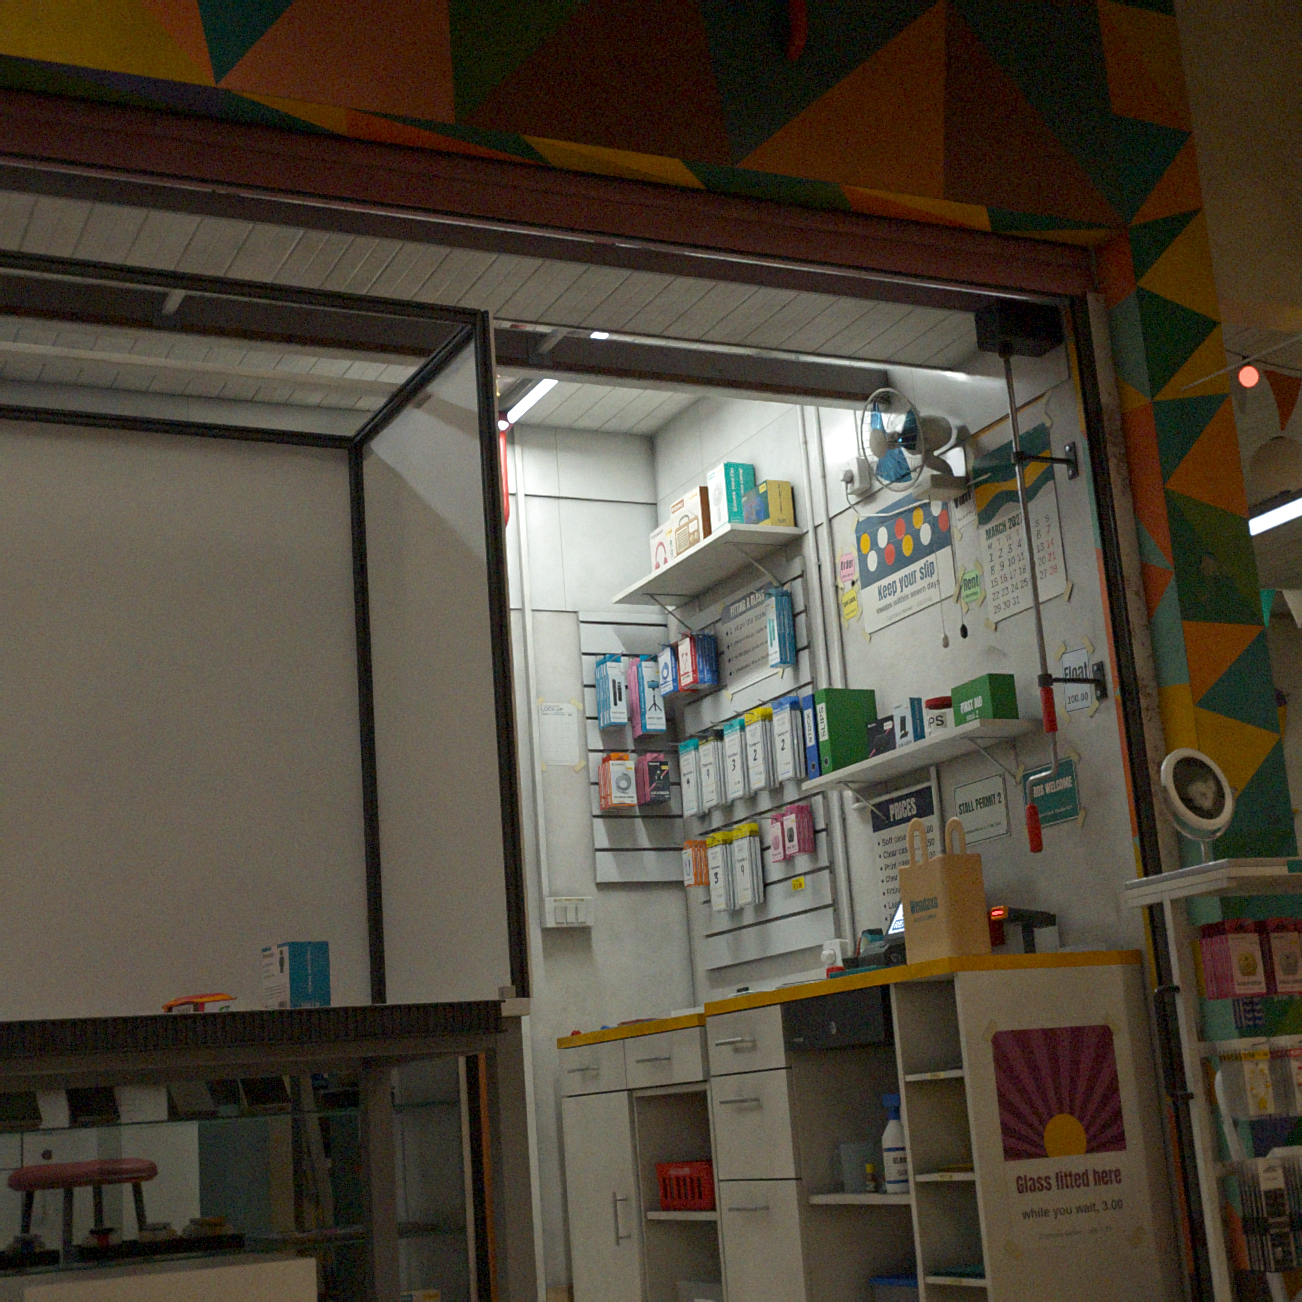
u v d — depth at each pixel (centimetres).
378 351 455.9
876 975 424.1
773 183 398.8
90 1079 304.7
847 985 434.5
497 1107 276.7
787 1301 453.9
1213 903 401.7
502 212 379.8
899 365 483.9
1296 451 594.7
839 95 406.5
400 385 334.7
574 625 616.7
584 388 596.9
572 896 595.4
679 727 619.3
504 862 285.7
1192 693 409.5
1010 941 462.5
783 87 400.8
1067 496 448.5
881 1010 422.8
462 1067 345.2
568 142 375.9
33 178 367.0
